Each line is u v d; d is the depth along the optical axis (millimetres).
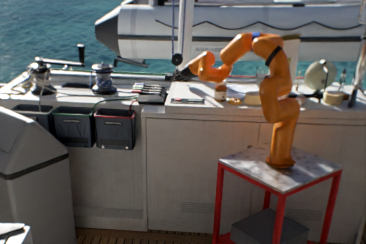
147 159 2669
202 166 2652
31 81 3017
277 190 2001
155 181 2734
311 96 2510
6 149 2263
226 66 2332
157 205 2813
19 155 2242
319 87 2654
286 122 2098
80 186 2949
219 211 2389
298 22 3574
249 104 2508
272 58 2025
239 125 2509
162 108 2588
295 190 2028
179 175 2696
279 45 2103
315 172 2130
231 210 2771
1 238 1373
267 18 3599
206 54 2333
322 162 2224
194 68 2404
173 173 2694
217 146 2582
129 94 2810
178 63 2900
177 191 2750
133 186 2906
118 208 2998
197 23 3648
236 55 2180
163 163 2670
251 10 3653
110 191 2942
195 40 3666
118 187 2922
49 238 2568
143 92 2633
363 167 2549
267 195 2608
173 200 2783
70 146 2695
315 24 3562
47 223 2520
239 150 2579
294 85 2824
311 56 3694
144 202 2813
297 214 2729
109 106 2667
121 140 2633
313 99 2581
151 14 3699
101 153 2819
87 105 2680
